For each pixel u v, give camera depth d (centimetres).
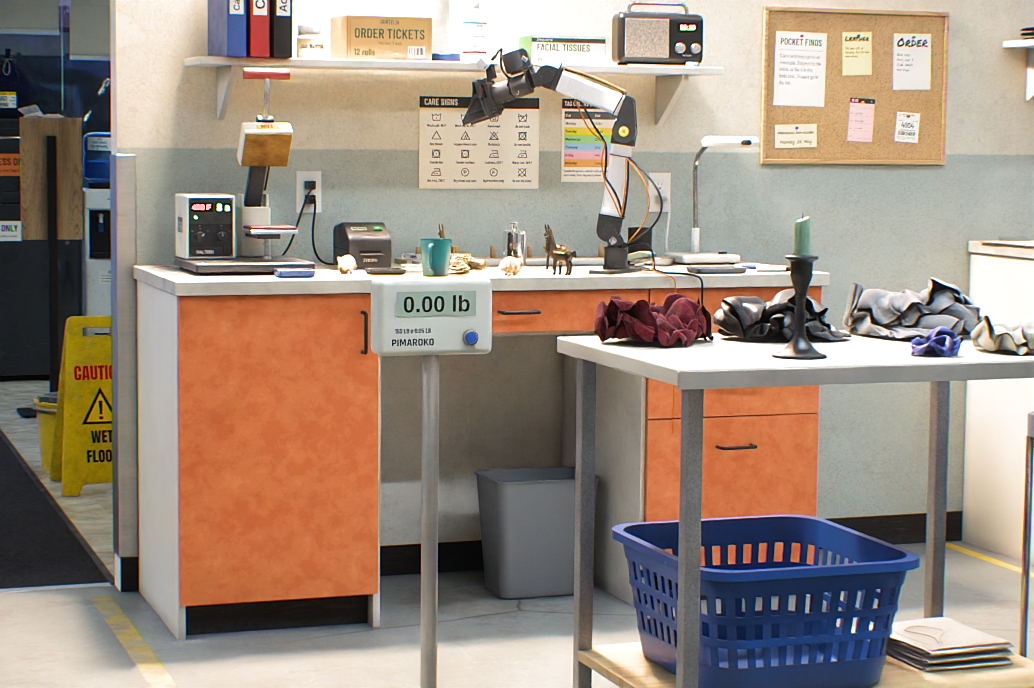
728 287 563.6
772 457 572.7
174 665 500.6
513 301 543.6
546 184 609.9
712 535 410.5
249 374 522.5
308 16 582.1
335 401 530.5
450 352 386.5
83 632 532.6
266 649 517.1
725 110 626.4
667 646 385.4
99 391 739.3
